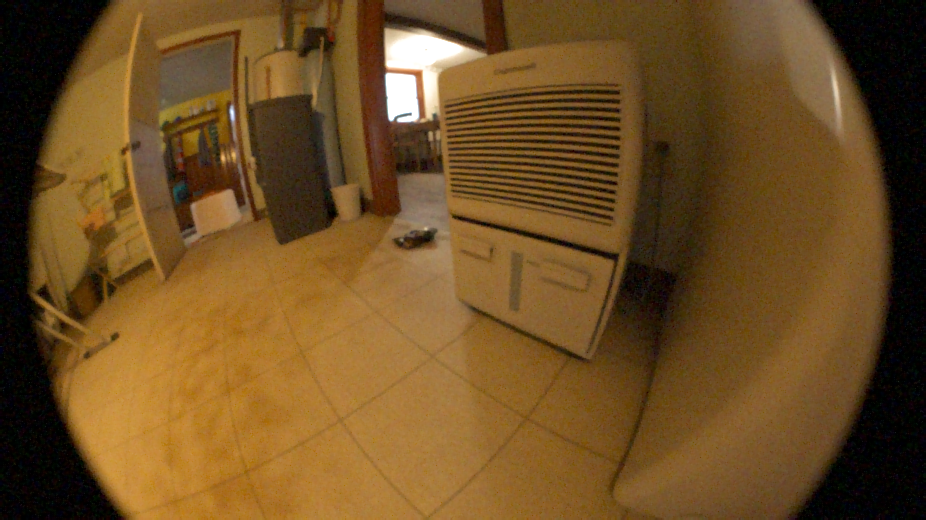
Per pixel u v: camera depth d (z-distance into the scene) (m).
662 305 0.531
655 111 0.398
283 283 0.775
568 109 0.262
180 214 2.058
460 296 0.571
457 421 0.343
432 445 0.303
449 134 0.409
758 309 0.083
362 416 0.347
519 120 0.313
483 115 0.351
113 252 0.601
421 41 2.793
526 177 0.346
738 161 0.145
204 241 1.457
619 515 0.145
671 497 0.092
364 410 0.359
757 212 0.105
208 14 0.571
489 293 0.498
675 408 0.163
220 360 0.407
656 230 0.424
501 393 0.389
